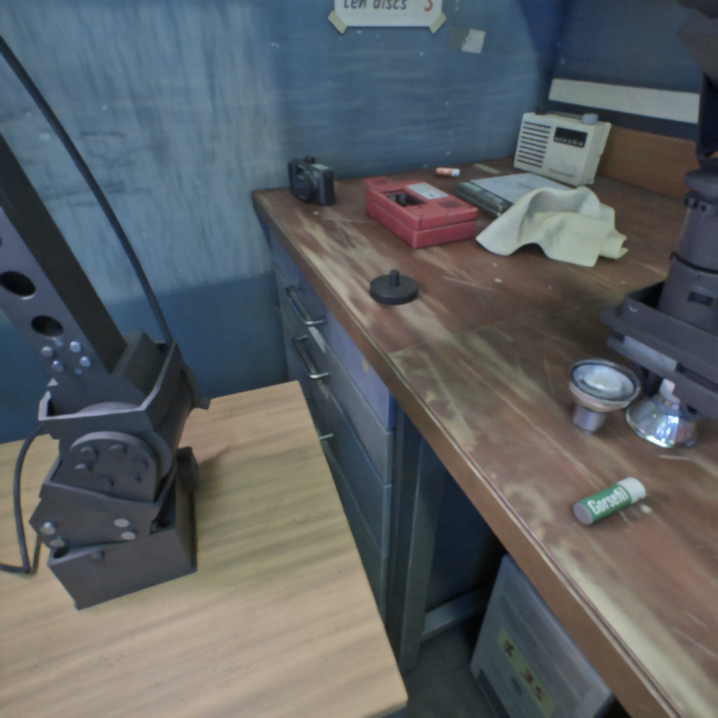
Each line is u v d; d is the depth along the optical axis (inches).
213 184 34.06
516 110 40.94
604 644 9.95
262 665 13.29
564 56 38.87
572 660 22.47
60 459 12.30
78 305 10.39
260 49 30.80
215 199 34.68
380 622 14.17
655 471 13.24
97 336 10.89
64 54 27.24
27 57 26.74
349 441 29.19
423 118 37.84
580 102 37.37
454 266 24.23
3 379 35.78
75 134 29.36
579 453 13.76
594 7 35.67
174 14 28.18
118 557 13.83
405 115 37.09
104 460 11.50
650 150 33.18
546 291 21.92
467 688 34.17
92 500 12.14
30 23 26.09
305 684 12.92
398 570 27.40
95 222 32.38
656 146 32.75
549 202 26.55
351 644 13.69
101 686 13.00
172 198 33.47
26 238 9.18
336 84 33.78
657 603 10.33
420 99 36.89
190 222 34.85
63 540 13.09
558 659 23.54
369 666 13.25
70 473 11.65
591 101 36.48
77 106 28.68
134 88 29.27
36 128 28.50
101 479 11.82
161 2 27.68
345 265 24.42
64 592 15.06
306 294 30.20
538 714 26.98
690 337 11.69
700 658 9.50
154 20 27.97
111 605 14.70
